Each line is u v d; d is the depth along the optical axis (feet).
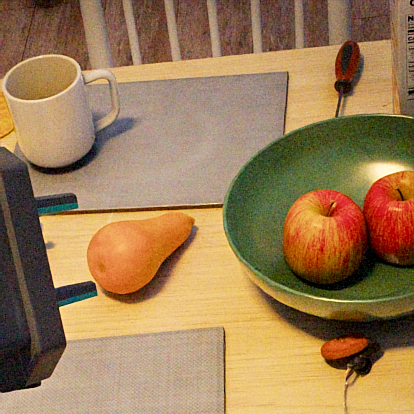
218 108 4.271
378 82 4.253
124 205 3.996
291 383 3.384
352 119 3.775
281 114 4.188
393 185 3.535
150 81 4.451
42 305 1.927
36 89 4.183
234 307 3.622
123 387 3.451
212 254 3.795
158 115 4.301
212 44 5.952
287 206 3.772
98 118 4.349
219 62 4.495
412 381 3.317
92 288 2.145
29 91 4.173
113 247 3.589
